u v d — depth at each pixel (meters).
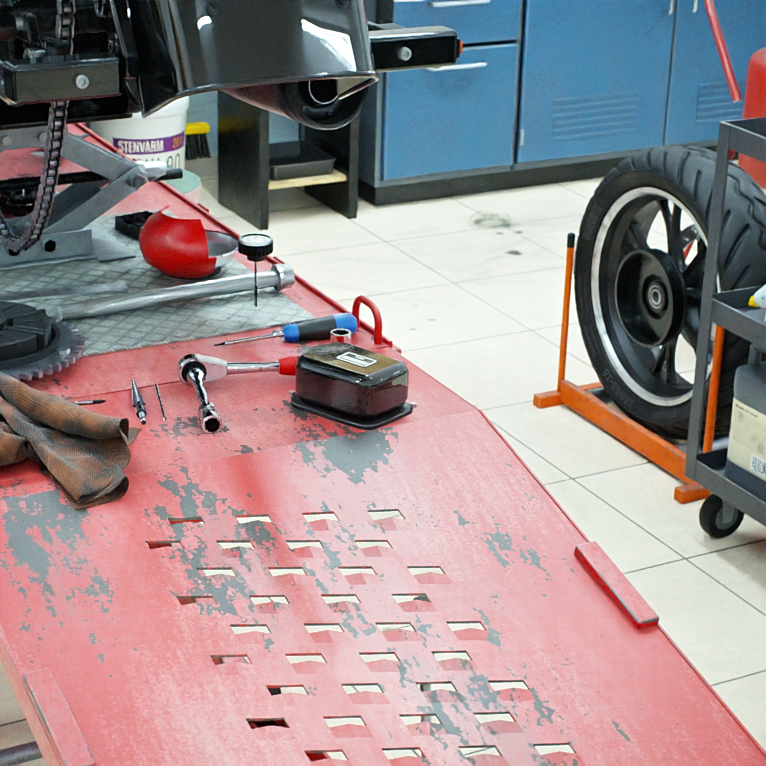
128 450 2.154
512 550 2.162
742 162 4.663
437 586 2.091
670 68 6.118
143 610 1.989
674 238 4.061
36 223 2.394
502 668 1.998
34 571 2.014
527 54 5.828
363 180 5.820
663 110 6.159
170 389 2.416
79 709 1.860
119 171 2.879
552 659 2.021
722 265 3.796
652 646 2.062
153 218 2.796
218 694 1.905
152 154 5.516
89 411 2.189
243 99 2.625
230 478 2.193
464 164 5.862
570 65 5.920
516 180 6.064
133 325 2.616
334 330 2.519
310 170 5.633
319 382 2.335
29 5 2.542
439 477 2.254
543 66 5.872
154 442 2.259
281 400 2.392
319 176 5.657
